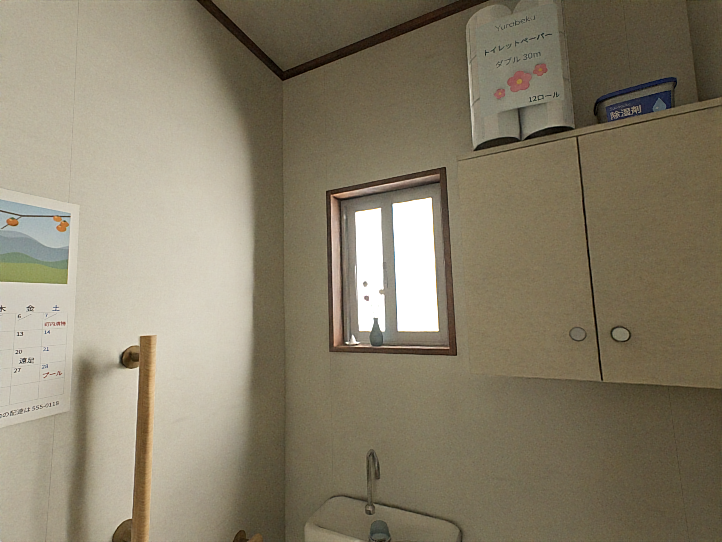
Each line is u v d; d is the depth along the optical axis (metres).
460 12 1.135
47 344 0.675
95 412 0.742
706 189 0.689
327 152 1.318
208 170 1.061
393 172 1.191
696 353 0.675
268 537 1.180
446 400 1.052
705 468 0.796
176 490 0.894
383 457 1.123
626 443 0.859
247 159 1.220
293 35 1.242
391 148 1.202
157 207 0.902
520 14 0.832
